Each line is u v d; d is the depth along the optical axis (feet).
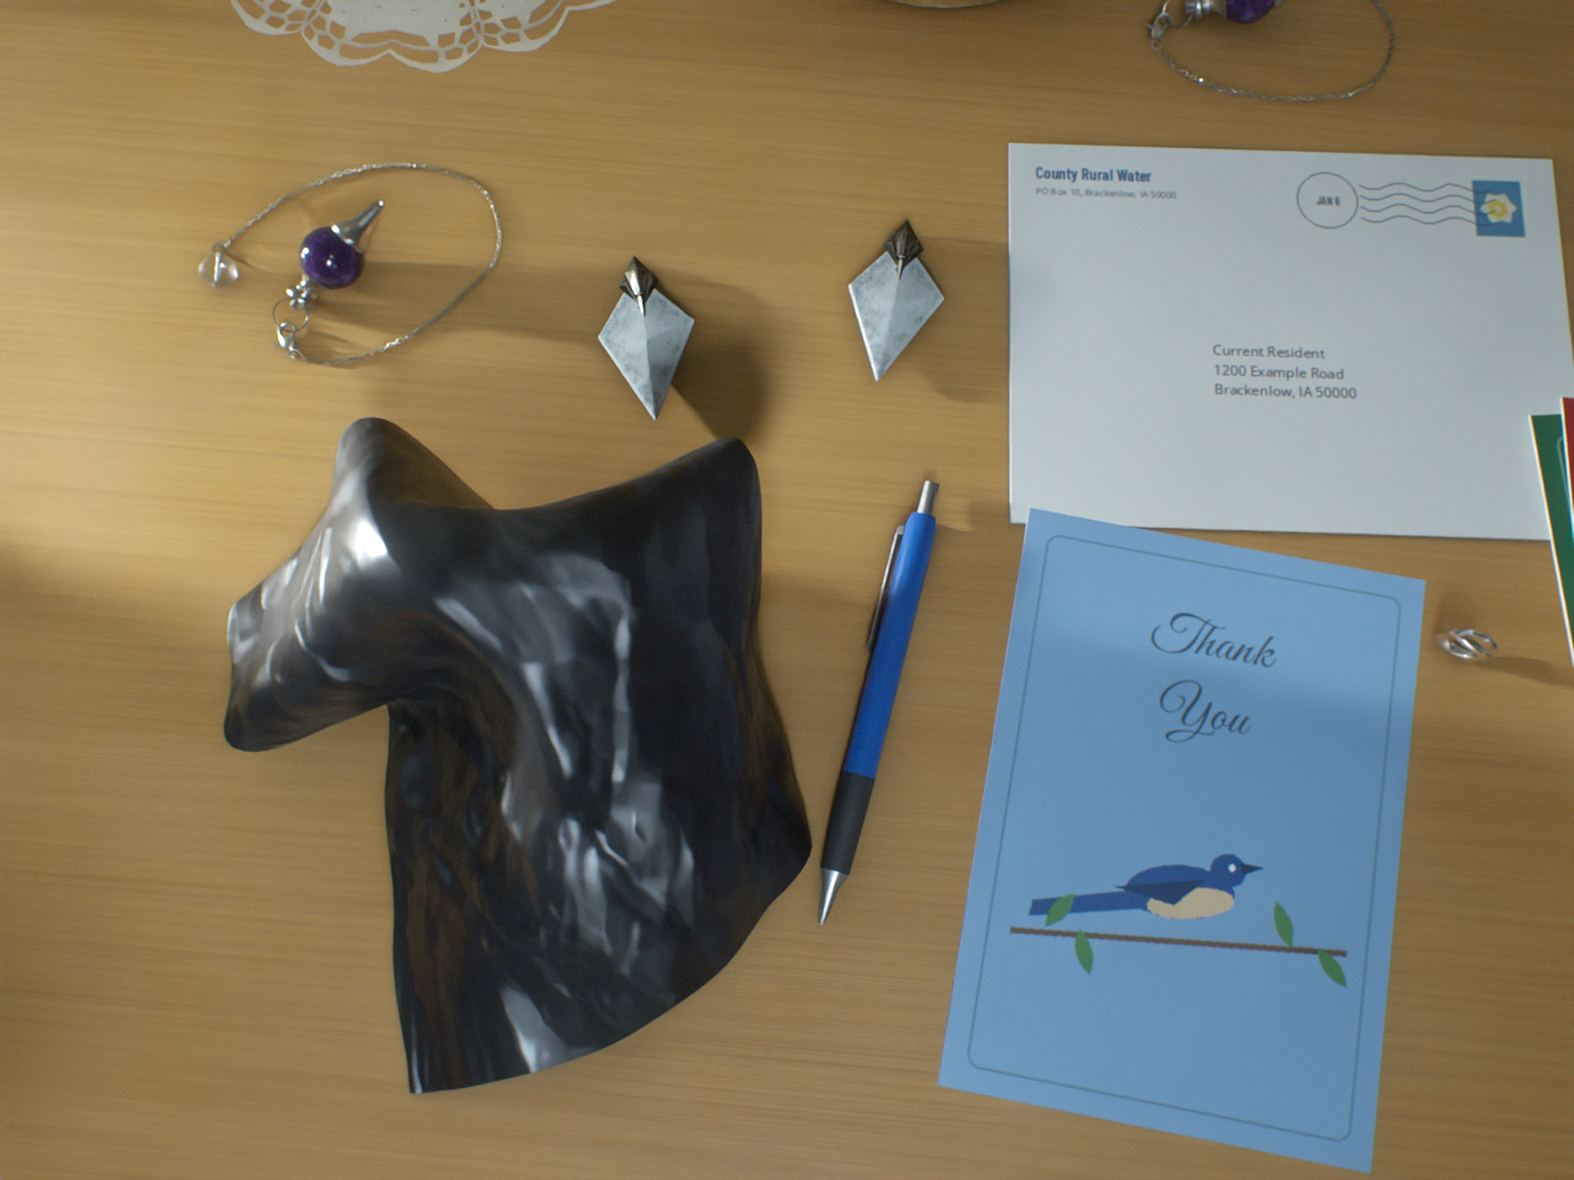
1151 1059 1.150
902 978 1.169
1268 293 1.309
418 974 1.141
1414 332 1.300
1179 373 1.291
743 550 1.086
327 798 1.205
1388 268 1.315
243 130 1.355
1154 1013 1.158
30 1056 1.155
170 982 1.169
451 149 1.350
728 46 1.376
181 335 1.305
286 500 1.267
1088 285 1.311
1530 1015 1.161
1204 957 1.168
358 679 1.062
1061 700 1.216
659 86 1.366
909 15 1.384
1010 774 1.201
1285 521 1.257
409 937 1.152
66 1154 1.138
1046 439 1.276
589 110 1.360
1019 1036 1.153
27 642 1.237
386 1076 1.151
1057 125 1.355
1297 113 1.358
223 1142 1.140
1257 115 1.358
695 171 1.344
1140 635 1.230
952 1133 1.140
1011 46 1.376
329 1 1.384
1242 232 1.324
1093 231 1.324
